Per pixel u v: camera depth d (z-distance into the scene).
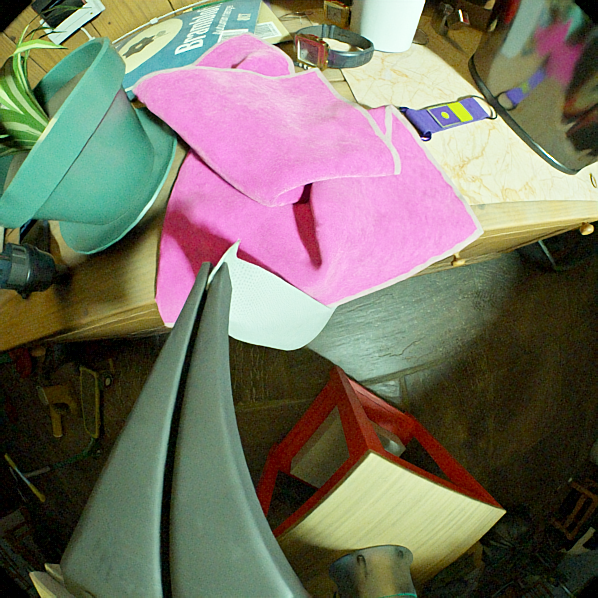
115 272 0.181
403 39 0.155
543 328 0.986
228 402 0.069
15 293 0.189
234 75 0.151
